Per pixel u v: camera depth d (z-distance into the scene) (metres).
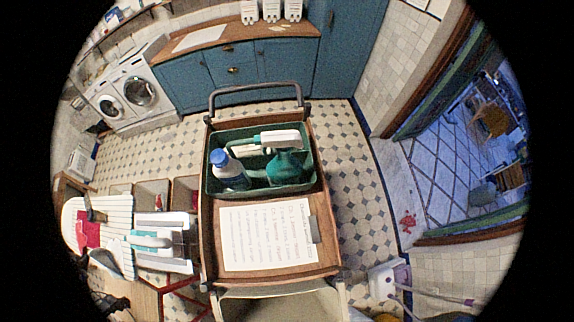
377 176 1.499
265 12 1.086
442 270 0.658
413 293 0.888
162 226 0.444
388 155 1.611
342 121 1.769
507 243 0.225
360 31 1.035
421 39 0.641
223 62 1.188
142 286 0.367
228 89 0.536
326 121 1.755
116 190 1.061
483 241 0.447
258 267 0.419
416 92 1.017
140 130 1.565
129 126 1.468
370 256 1.174
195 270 1.056
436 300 0.604
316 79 1.556
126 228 0.400
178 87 1.285
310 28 1.090
